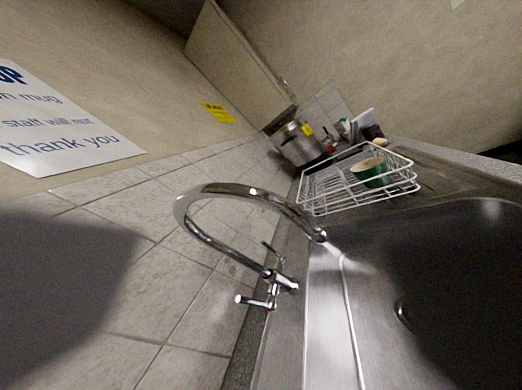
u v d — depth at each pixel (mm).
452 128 1114
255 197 134
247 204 568
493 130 1069
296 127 755
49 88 307
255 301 260
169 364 228
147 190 336
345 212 456
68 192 246
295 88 1161
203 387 241
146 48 638
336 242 484
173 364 231
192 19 973
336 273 431
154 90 536
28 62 306
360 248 473
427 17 804
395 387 242
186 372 236
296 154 840
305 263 373
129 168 333
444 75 937
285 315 294
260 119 1057
